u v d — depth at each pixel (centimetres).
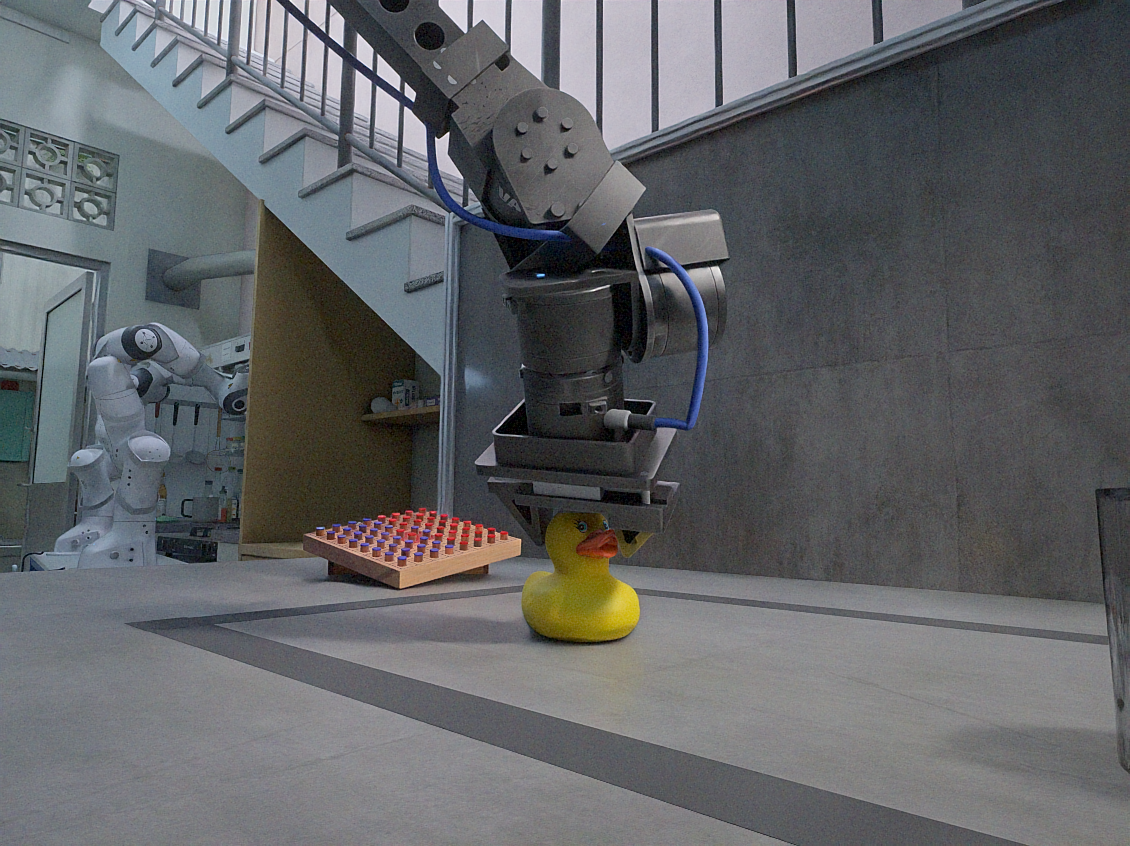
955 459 75.4
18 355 547.0
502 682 34.9
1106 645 46.0
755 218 93.3
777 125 92.3
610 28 255.8
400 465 255.6
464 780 22.6
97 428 282.0
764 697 32.7
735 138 96.3
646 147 103.5
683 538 96.2
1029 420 71.4
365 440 246.3
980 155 76.4
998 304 74.0
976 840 18.8
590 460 41.6
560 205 39.2
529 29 284.1
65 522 374.9
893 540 78.7
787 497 87.1
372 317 251.6
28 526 436.4
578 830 19.2
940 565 75.5
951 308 76.9
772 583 80.4
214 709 30.0
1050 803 21.3
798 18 207.9
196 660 39.1
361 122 316.0
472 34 41.0
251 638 45.3
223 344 332.4
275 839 18.5
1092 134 70.0
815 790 22.0
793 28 116.0
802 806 20.8
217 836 18.7
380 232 181.8
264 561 102.5
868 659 41.0
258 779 22.5
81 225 379.3
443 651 42.1
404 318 171.8
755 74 215.6
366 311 250.0
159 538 341.0
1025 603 65.7
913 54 81.3
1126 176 67.9
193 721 28.3
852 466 82.4
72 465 273.6
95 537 276.6
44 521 410.3
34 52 369.6
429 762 24.1
